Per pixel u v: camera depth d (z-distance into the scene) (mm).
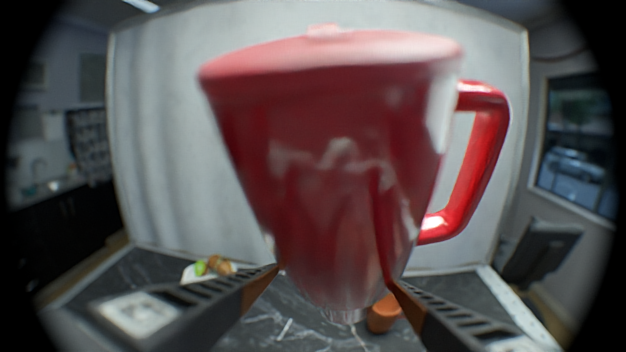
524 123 507
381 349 407
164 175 668
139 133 623
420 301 89
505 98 69
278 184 57
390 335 445
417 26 490
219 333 66
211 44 544
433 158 57
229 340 418
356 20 502
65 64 1226
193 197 675
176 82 572
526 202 1633
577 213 978
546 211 1337
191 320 50
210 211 696
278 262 106
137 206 714
